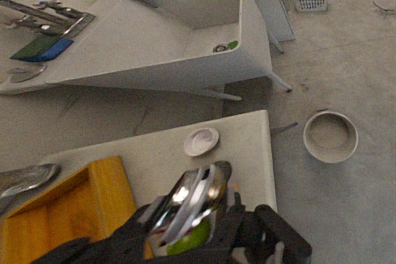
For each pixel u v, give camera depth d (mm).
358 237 685
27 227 267
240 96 1146
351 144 759
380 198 761
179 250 226
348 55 1338
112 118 515
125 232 78
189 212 100
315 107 1065
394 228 697
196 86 612
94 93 492
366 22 1601
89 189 310
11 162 334
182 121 760
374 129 958
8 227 256
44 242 265
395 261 639
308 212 743
